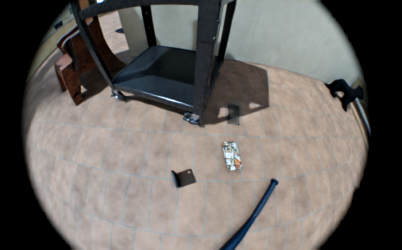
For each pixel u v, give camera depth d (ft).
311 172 2.041
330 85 3.593
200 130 2.491
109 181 1.867
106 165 2.009
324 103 3.246
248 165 2.150
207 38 0.974
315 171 2.046
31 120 2.337
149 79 2.312
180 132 2.449
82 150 2.102
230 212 1.732
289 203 1.753
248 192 1.900
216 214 1.717
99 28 2.190
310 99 3.249
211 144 2.344
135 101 2.821
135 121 2.534
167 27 3.073
